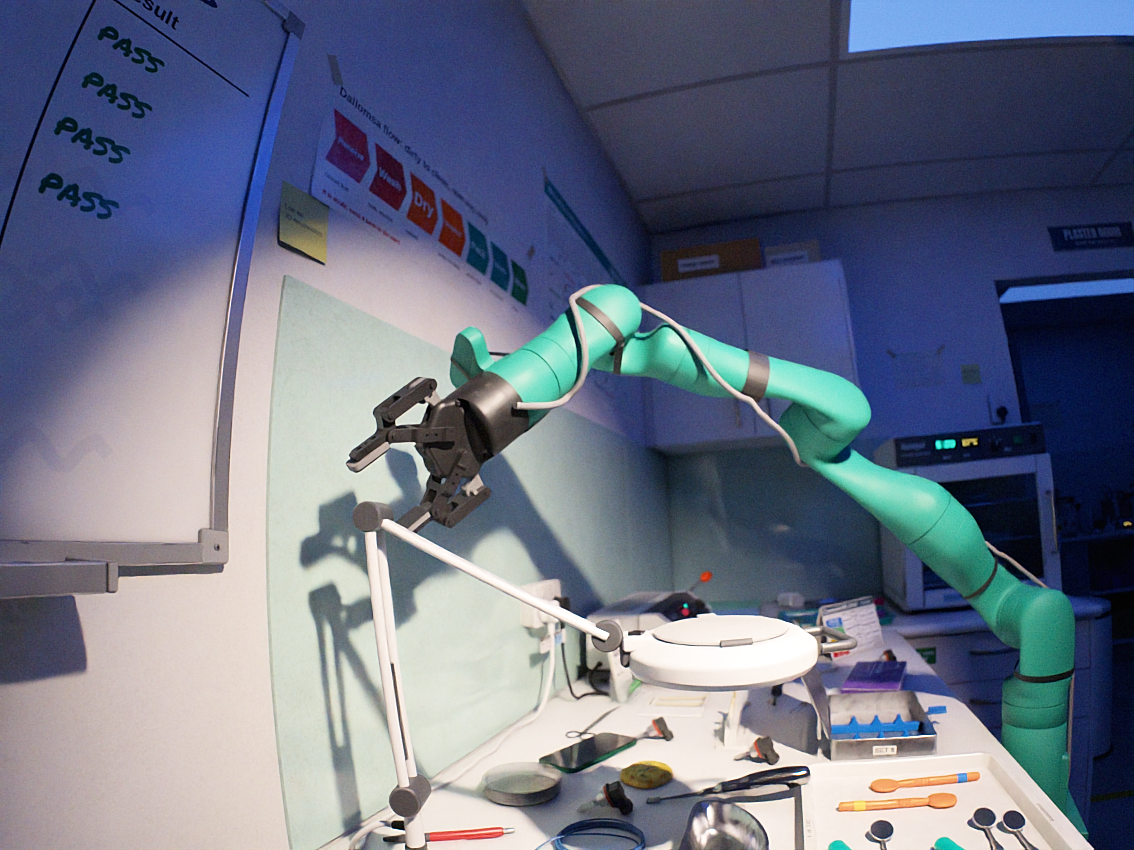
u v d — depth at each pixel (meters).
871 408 2.084
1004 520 1.755
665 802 0.594
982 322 1.981
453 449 0.526
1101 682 1.825
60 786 0.268
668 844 0.498
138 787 0.323
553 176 1.368
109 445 0.346
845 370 1.828
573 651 1.183
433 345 0.804
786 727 0.802
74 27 0.297
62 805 0.265
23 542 0.274
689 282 2.051
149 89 0.370
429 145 0.830
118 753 0.316
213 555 0.422
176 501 0.399
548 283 1.271
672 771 0.670
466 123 0.950
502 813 0.577
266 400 0.515
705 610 1.397
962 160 1.826
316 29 0.580
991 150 1.745
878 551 1.990
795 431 0.714
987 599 0.682
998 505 1.770
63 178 0.308
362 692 0.581
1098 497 3.438
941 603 1.484
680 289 2.058
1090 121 1.491
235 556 0.459
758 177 2.036
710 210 2.286
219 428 0.444
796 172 1.993
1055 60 1.258
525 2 1.213
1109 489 3.250
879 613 1.485
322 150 0.600
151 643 0.364
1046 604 0.607
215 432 0.441
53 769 0.267
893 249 2.137
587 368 0.591
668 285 2.076
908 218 2.132
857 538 2.024
